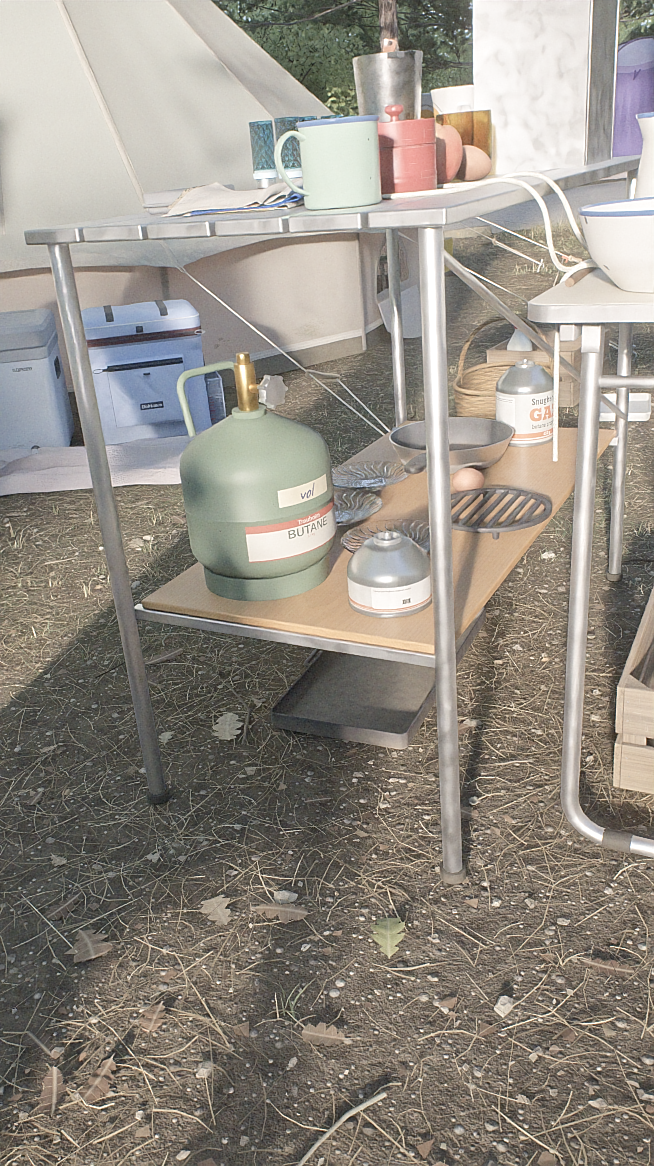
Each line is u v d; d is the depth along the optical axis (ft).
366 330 14.407
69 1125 3.125
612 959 3.550
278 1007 3.470
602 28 4.746
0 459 9.902
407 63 4.426
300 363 13.721
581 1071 3.145
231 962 3.661
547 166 4.796
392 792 4.560
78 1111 3.167
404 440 5.904
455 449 5.900
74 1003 3.570
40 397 10.005
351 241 13.736
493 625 6.043
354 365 13.670
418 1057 3.230
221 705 5.406
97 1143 3.059
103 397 10.367
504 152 4.767
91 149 12.280
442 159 3.932
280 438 3.975
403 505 5.098
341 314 13.985
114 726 5.307
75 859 4.307
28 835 4.475
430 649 3.663
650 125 3.582
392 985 3.517
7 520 8.618
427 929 3.750
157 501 8.794
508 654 5.661
